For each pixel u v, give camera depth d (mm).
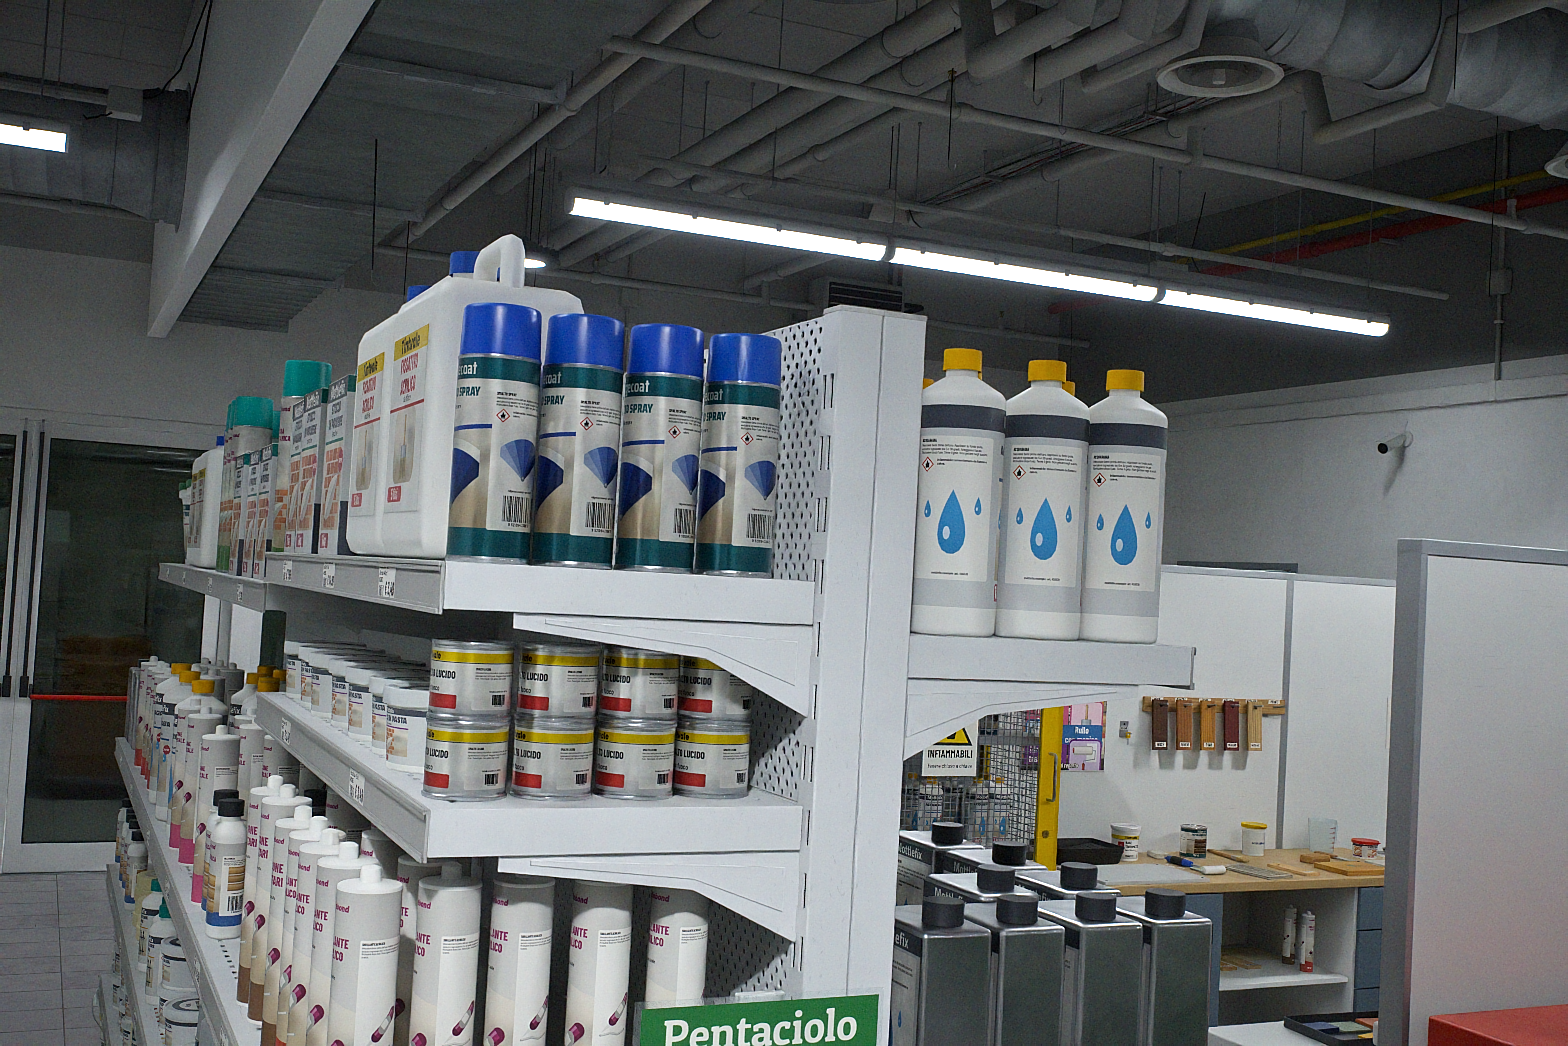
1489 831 3206
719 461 1320
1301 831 6792
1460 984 3169
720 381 1324
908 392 1322
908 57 6160
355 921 1185
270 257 6980
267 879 1578
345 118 4699
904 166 9668
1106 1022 1437
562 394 1265
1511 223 7319
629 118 8966
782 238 6755
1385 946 3153
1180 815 6528
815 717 1288
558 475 1262
